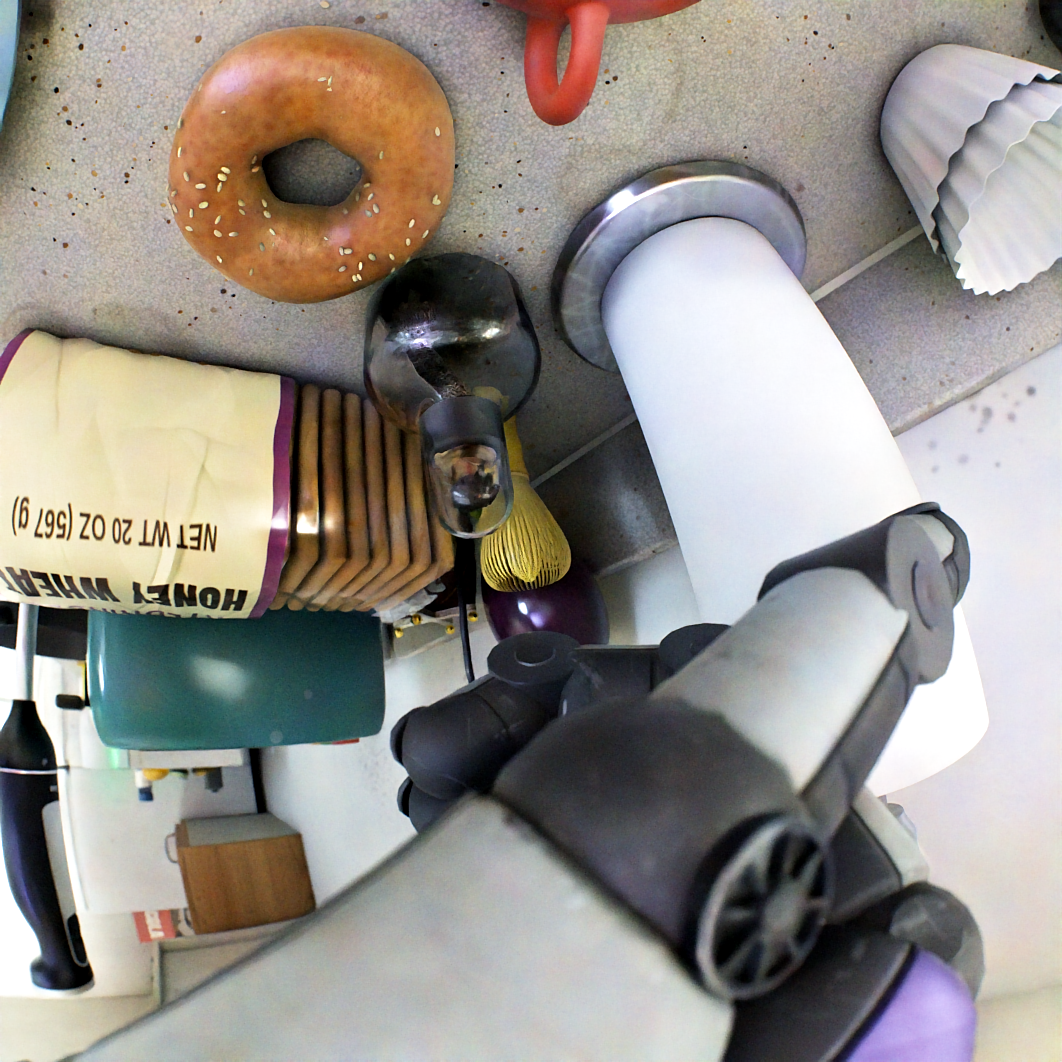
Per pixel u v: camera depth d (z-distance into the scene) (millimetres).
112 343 168
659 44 108
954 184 98
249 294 176
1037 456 152
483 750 93
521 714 102
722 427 149
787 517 130
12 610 332
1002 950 101
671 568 328
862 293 216
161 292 157
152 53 71
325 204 149
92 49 58
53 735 887
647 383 182
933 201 114
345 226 136
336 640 345
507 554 246
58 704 212
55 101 65
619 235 178
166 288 156
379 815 631
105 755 909
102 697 212
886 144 131
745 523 140
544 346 257
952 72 78
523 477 281
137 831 946
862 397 137
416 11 89
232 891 776
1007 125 67
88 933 1003
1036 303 136
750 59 110
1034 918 95
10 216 89
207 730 248
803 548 125
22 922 800
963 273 129
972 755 159
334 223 136
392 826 597
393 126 102
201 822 1040
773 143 146
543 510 266
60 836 195
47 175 86
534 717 103
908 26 81
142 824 968
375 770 648
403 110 99
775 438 136
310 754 902
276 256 132
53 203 96
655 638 330
